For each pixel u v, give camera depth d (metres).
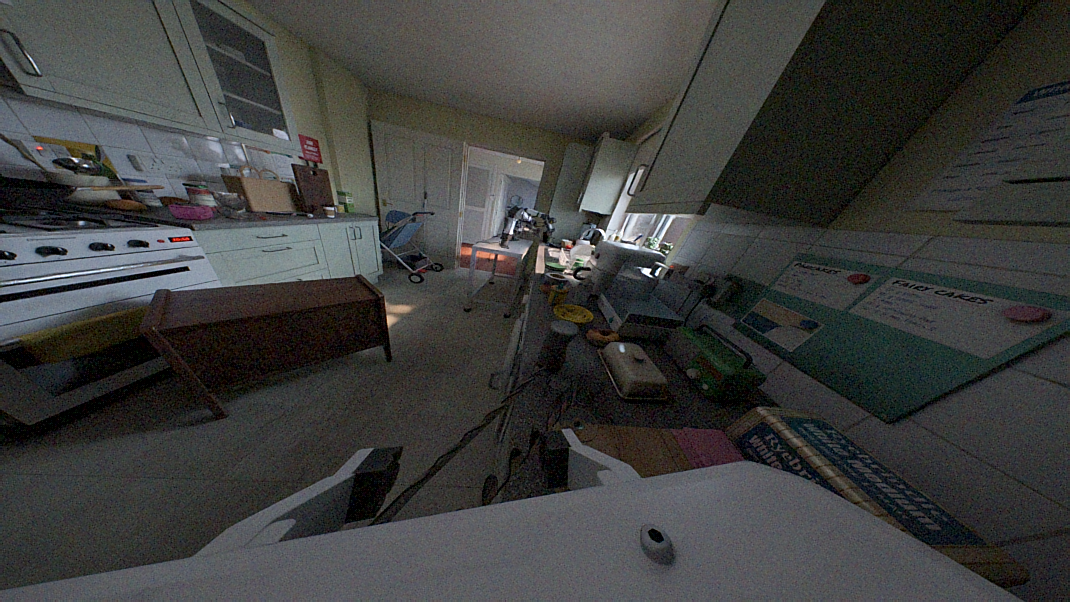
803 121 0.400
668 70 1.230
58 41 0.750
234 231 1.107
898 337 0.368
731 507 0.055
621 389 0.450
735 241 0.723
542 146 2.559
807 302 0.495
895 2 0.327
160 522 0.641
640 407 0.430
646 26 0.991
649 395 0.451
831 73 0.366
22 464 0.698
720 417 0.443
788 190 0.461
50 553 0.565
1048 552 0.243
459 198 2.750
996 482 0.276
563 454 0.089
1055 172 0.147
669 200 0.599
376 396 1.134
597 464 0.080
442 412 1.117
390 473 0.082
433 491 0.818
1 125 0.825
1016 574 0.202
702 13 0.887
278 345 0.928
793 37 0.361
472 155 4.340
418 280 2.514
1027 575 0.203
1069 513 0.239
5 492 0.642
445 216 2.846
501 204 5.180
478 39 1.272
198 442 0.829
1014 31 0.344
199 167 1.311
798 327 0.499
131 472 0.725
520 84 1.658
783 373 0.512
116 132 1.041
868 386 0.385
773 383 0.525
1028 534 0.254
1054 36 0.314
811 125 0.403
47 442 0.756
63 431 0.790
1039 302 0.274
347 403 1.072
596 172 1.920
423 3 1.096
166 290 0.843
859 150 0.427
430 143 2.423
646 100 1.554
